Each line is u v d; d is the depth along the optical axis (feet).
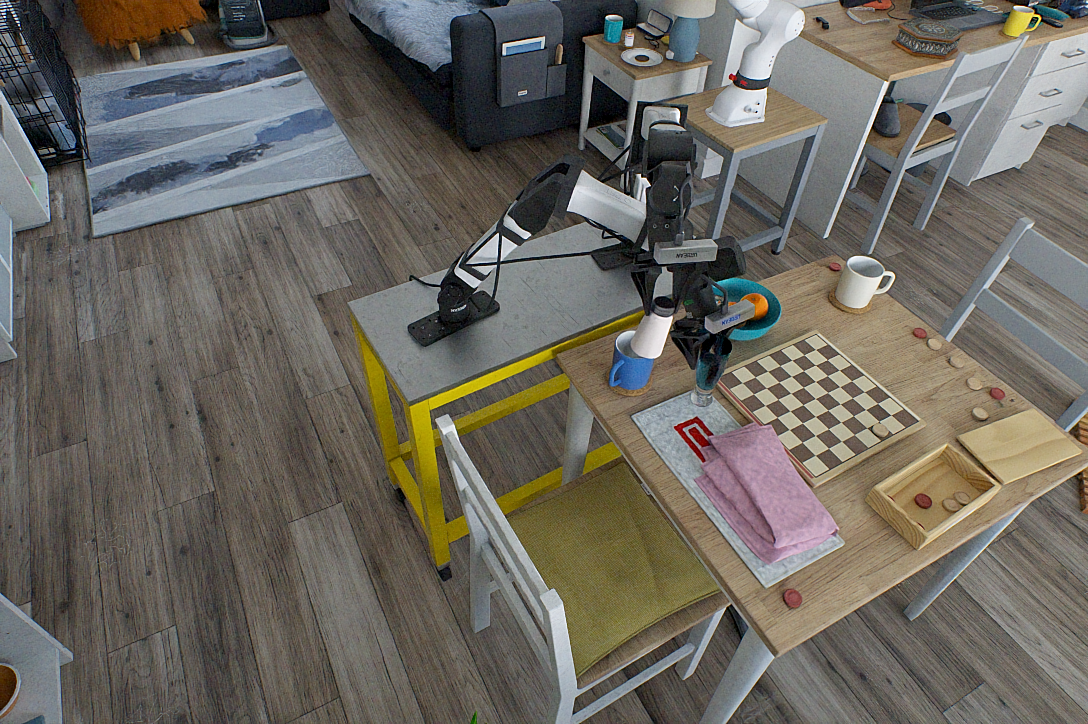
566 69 10.858
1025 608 6.137
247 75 12.930
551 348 4.790
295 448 7.073
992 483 3.947
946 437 4.349
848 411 4.425
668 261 3.314
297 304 8.600
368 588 6.054
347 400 7.543
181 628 5.755
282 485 6.759
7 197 9.067
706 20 9.830
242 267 9.065
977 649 5.865
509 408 6.681
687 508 3.921
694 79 9.965
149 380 7.644
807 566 3.695
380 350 4.630
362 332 4.886
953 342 8.532
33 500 6.547
